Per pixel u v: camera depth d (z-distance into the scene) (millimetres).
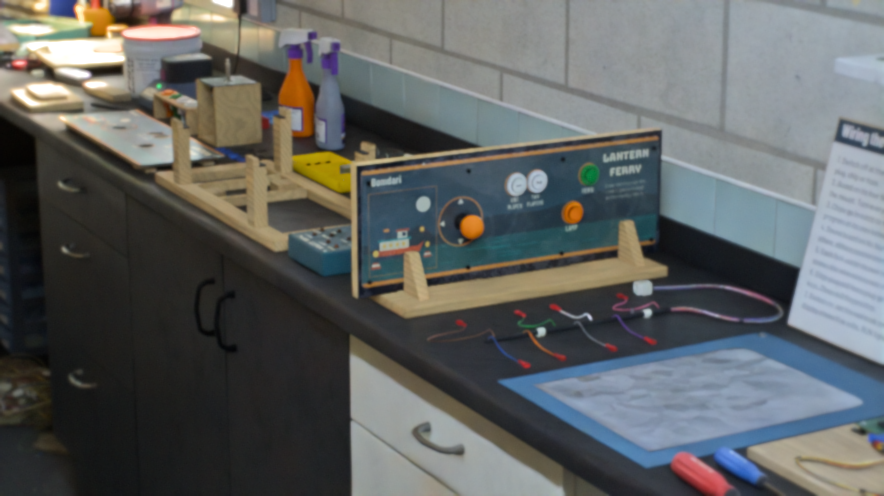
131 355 3736
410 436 2654
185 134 3395
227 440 3312
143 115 4018
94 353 3959
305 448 3000
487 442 2452
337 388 2858
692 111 2947
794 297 2662
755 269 2831
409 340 2604
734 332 2640
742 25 2806
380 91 3893
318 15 4139
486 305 2764
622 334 2631
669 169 3008
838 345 2575
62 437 4266
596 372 2469
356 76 3986
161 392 3600
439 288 2795
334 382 2865
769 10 2745
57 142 3934
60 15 5318
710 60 2889
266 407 3127
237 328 3199
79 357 4062
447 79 3644
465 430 2502
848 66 2168
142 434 3739
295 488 3060
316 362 2917
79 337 4043
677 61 2965
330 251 2901
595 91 3185
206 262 3291
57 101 4191
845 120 2612
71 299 4060
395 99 3837
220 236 3161
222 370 3289
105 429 3959
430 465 2609
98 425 4001
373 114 3922
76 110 4183
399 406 2673
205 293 3316
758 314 2722
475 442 2481
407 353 2582
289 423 3046
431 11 3670
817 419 2300
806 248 2652
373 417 2756
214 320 3185
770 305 2765
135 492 3830
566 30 3245
